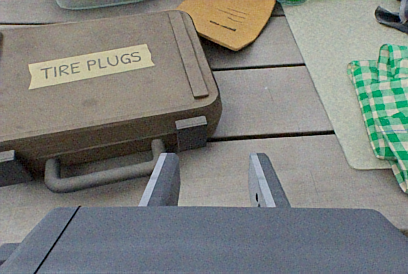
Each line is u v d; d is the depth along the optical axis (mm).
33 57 342
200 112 303
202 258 68
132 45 357
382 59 392
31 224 291
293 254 68
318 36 462
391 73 387
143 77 325
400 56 385
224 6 504
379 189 315
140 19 387
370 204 306
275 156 338
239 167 329
